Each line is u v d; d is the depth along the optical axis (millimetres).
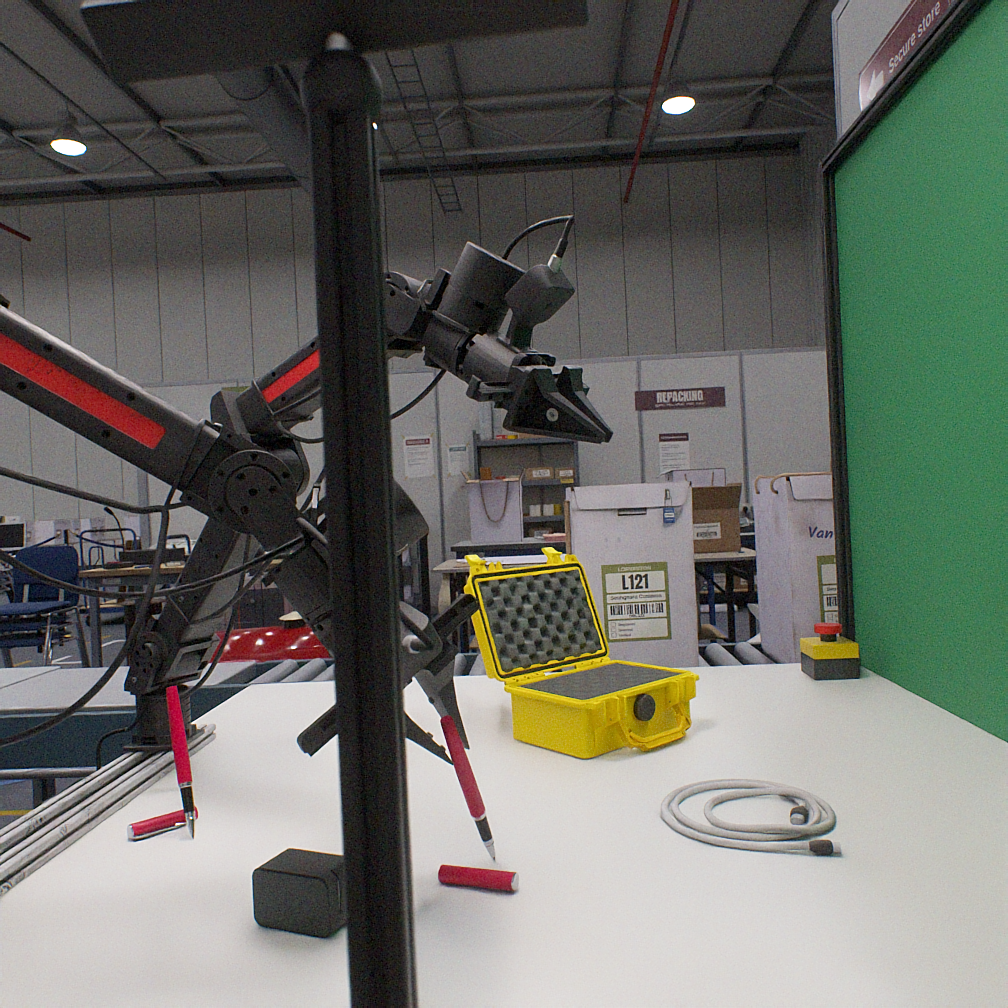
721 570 8412
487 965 535
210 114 16638
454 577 4774
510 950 552
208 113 16593
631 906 603
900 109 1125
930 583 1102
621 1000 491
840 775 854
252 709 1258
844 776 850
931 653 1109
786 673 1332
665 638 1778
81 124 16804
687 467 8414
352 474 284
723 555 4609
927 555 1107
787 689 1227
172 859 723
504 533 5558
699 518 4853
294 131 13705
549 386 721
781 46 15081
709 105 17260
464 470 8523
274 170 19521
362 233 279
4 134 16741
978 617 983
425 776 912
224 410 900
